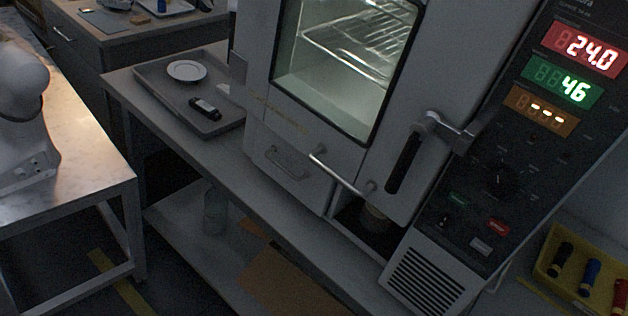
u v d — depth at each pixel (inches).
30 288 58.43
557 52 19.03
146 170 79.25
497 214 24.55
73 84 67.82
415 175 26.16
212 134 43.86
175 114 45.51
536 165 21.86
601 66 18.17
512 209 23.79
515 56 20.30
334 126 28.69
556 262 40.82
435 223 27.84
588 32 18.00
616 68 17.85
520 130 21.63
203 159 41.82
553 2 18.37
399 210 28.27
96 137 51.05
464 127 23.29
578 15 17.98
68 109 53.57
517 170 22.64
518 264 40.98
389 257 36.06
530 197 22.80
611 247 46.09
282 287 51.80
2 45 36.26
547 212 22.53
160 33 59.67
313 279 52.62
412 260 30.71
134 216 52.35
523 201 23.16
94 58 58.38
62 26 60.59
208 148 43.16
